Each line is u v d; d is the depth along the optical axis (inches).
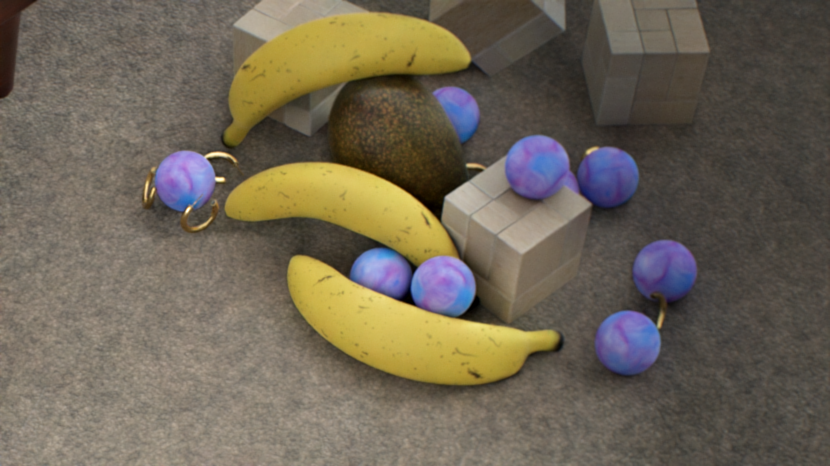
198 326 56.19
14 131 60.26
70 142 60.03
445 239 55.68
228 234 58.08
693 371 55.46
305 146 60.02
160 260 57.51
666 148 60.10
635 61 59.02
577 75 61.77
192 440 54.02
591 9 63.39
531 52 62.31
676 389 55.11
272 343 55.88
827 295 57.01
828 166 59.76
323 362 55.52
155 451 53.81
